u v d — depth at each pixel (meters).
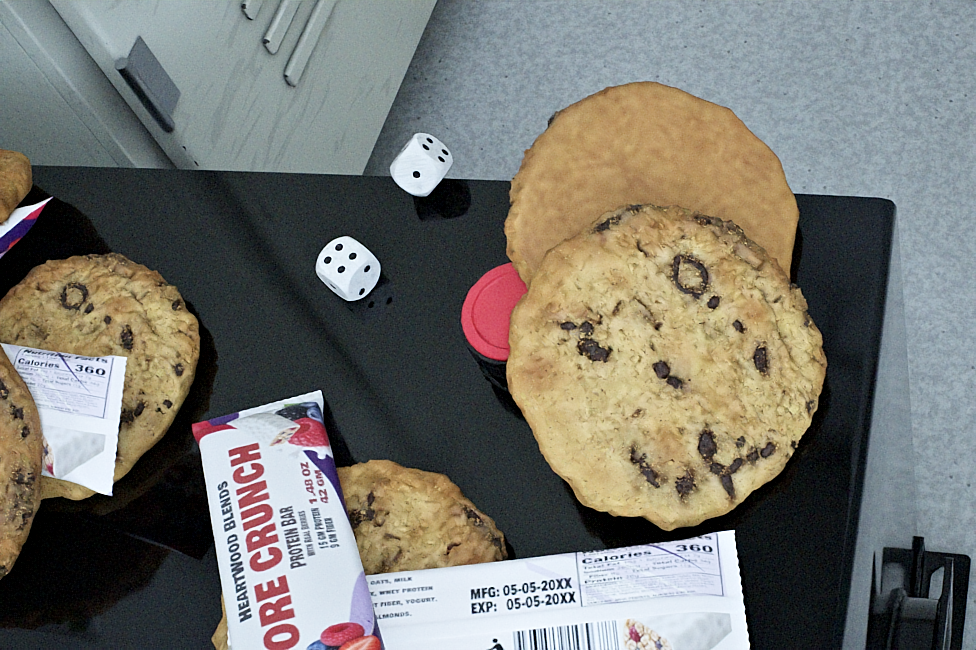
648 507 0.458
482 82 1.005
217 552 0.460
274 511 0.464
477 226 0.538
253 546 0.454
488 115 0.991
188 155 0.736
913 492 0.704
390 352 0.524
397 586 0.453
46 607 0.514
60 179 0.599
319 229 0.555
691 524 0.460
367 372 0.523
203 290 0.556
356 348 0.529
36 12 0.643
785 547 0.459
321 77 0.833
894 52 0.935
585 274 0.460
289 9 0.782
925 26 0.938
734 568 0.448
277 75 0.792
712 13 0.983
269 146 0.798
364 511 0.482
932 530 0.797
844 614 0.447
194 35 0.718
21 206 0.598
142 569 0.511
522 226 0.477
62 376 0.501
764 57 0.957
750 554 0.460
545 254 0.465
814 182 0.908
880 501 0.526
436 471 0.500
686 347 0.455
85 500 0.529
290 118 0.811
